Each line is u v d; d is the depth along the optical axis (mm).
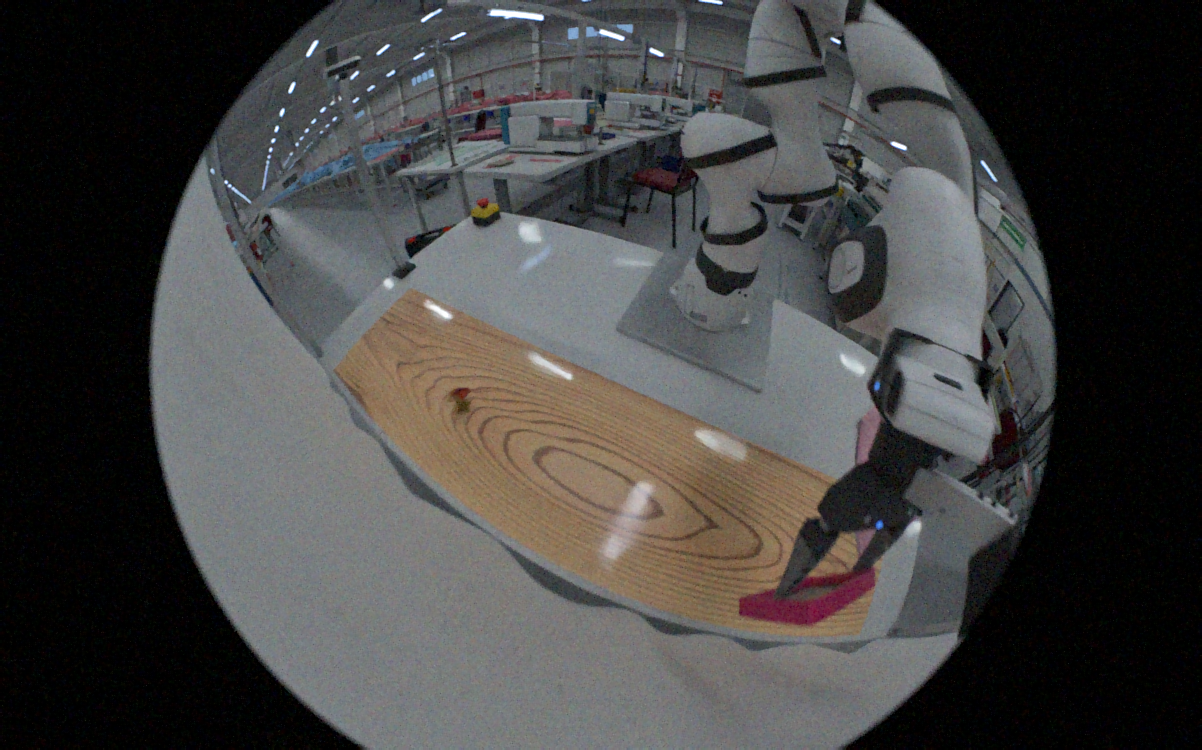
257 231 2079
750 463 400
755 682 98
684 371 499
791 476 383
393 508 178
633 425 435
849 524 107
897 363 96
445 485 362
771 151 257
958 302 60
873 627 172
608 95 1807
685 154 319
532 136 1275
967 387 53
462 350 504
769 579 290
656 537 339
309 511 72
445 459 385
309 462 112
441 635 83
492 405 444
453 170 1228
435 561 151
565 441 416
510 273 641
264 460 60
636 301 576
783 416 451
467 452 395
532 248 703
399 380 459
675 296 578
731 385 485
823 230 2178
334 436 240
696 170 334
